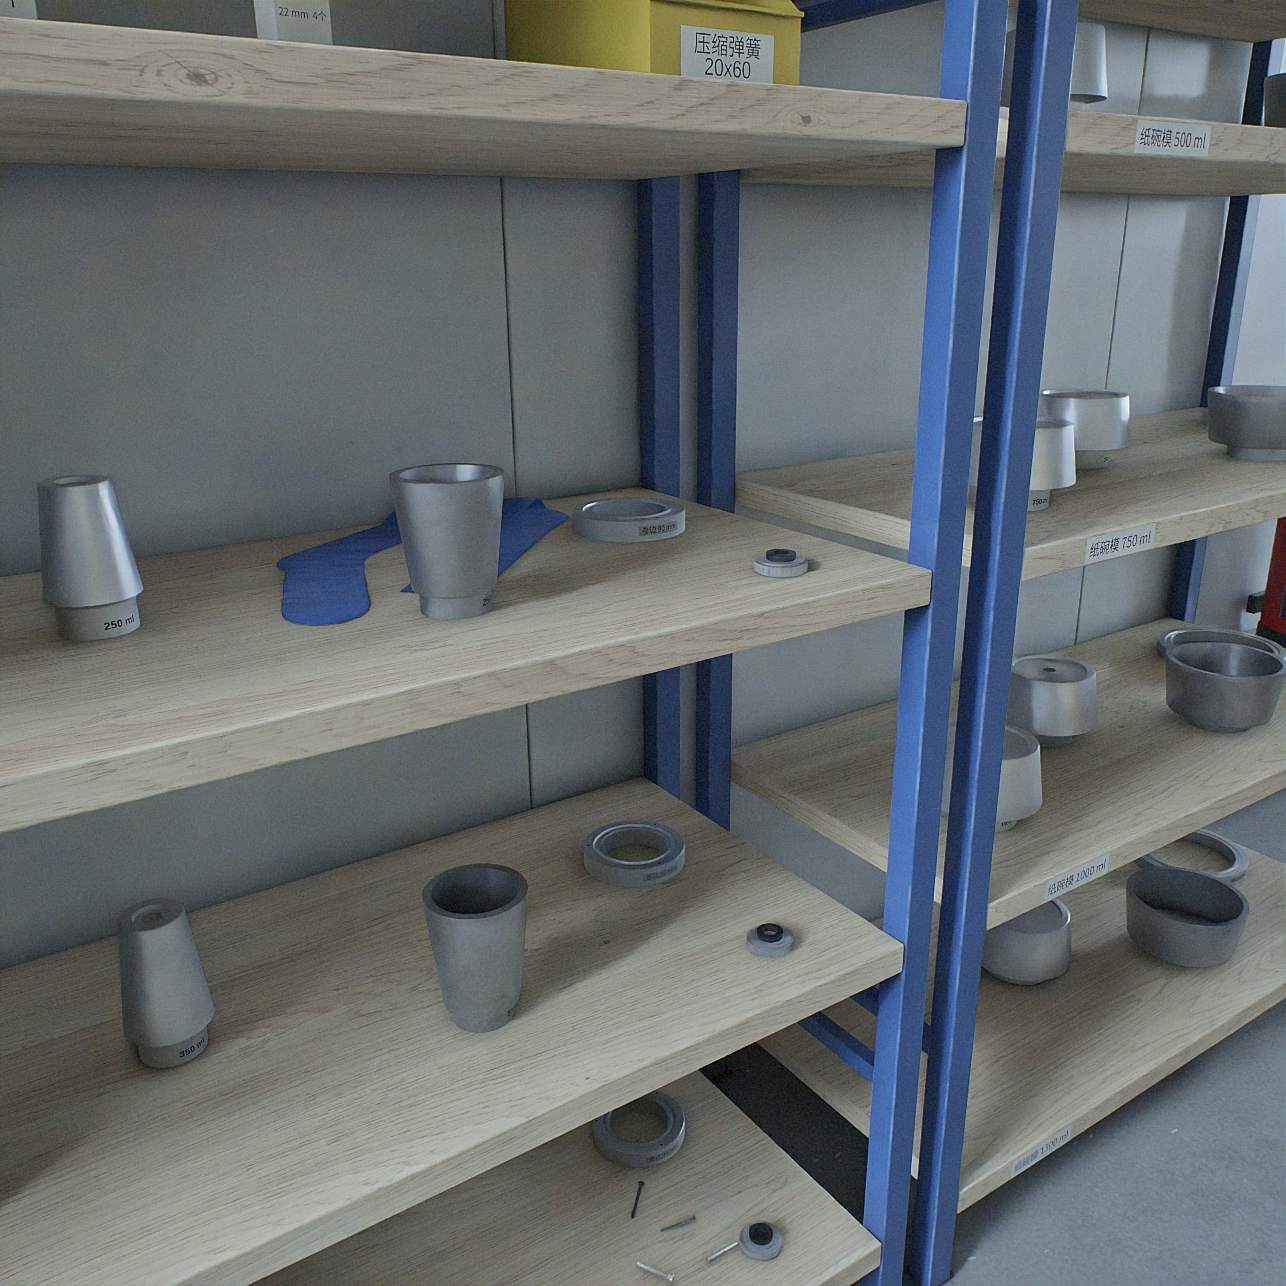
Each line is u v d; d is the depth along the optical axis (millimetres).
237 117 688
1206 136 1117
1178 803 1493
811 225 1513
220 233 1114
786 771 1598
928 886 1194
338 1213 878
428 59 685
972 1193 1419
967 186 958
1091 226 1825
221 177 1101
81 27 584
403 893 1304
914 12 1513
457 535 902
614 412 1420
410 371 1259
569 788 1539
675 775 1580
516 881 1070
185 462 1152
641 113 772
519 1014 1095
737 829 1742
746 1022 1089
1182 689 1702
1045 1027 1697
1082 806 1488
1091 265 1850
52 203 1029
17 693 787
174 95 615
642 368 1403
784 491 1424
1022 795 1389
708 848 1394
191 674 819
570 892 1302
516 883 1070
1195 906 1923
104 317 1077
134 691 788
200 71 619
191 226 1098
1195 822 1485
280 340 1172
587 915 1257
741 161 1076
